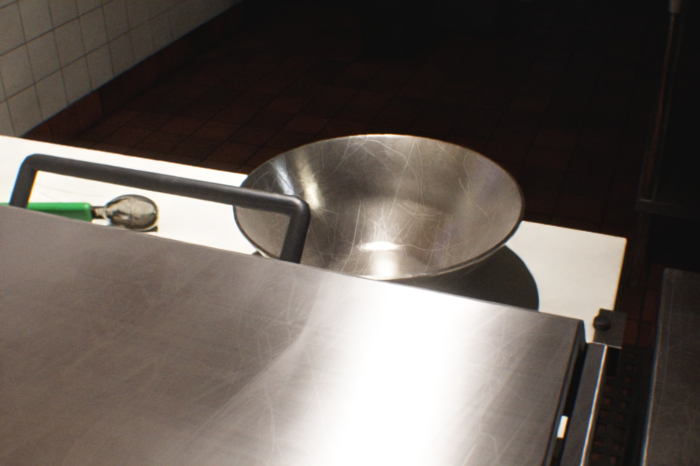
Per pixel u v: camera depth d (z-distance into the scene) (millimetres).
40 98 3022
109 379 385
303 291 442
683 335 695
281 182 767
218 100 3526
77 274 460
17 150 1009
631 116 3288
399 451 343
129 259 472
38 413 366
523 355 393
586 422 372
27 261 473
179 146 3151
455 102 3440
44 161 589
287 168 773
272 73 3779
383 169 804
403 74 3724
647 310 2213
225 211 867
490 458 338
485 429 353
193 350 402
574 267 763
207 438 352
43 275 460
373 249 793
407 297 435
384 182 805
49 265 469
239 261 468
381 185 805
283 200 529
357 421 359
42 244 488
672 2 1883
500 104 3414
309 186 787
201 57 3993
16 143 1027
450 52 3958
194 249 480
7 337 413
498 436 349
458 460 338
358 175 803
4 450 347
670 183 2229
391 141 801
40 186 926
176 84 3701
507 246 796
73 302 438
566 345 398
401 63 3844
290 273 456
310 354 398
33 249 484
